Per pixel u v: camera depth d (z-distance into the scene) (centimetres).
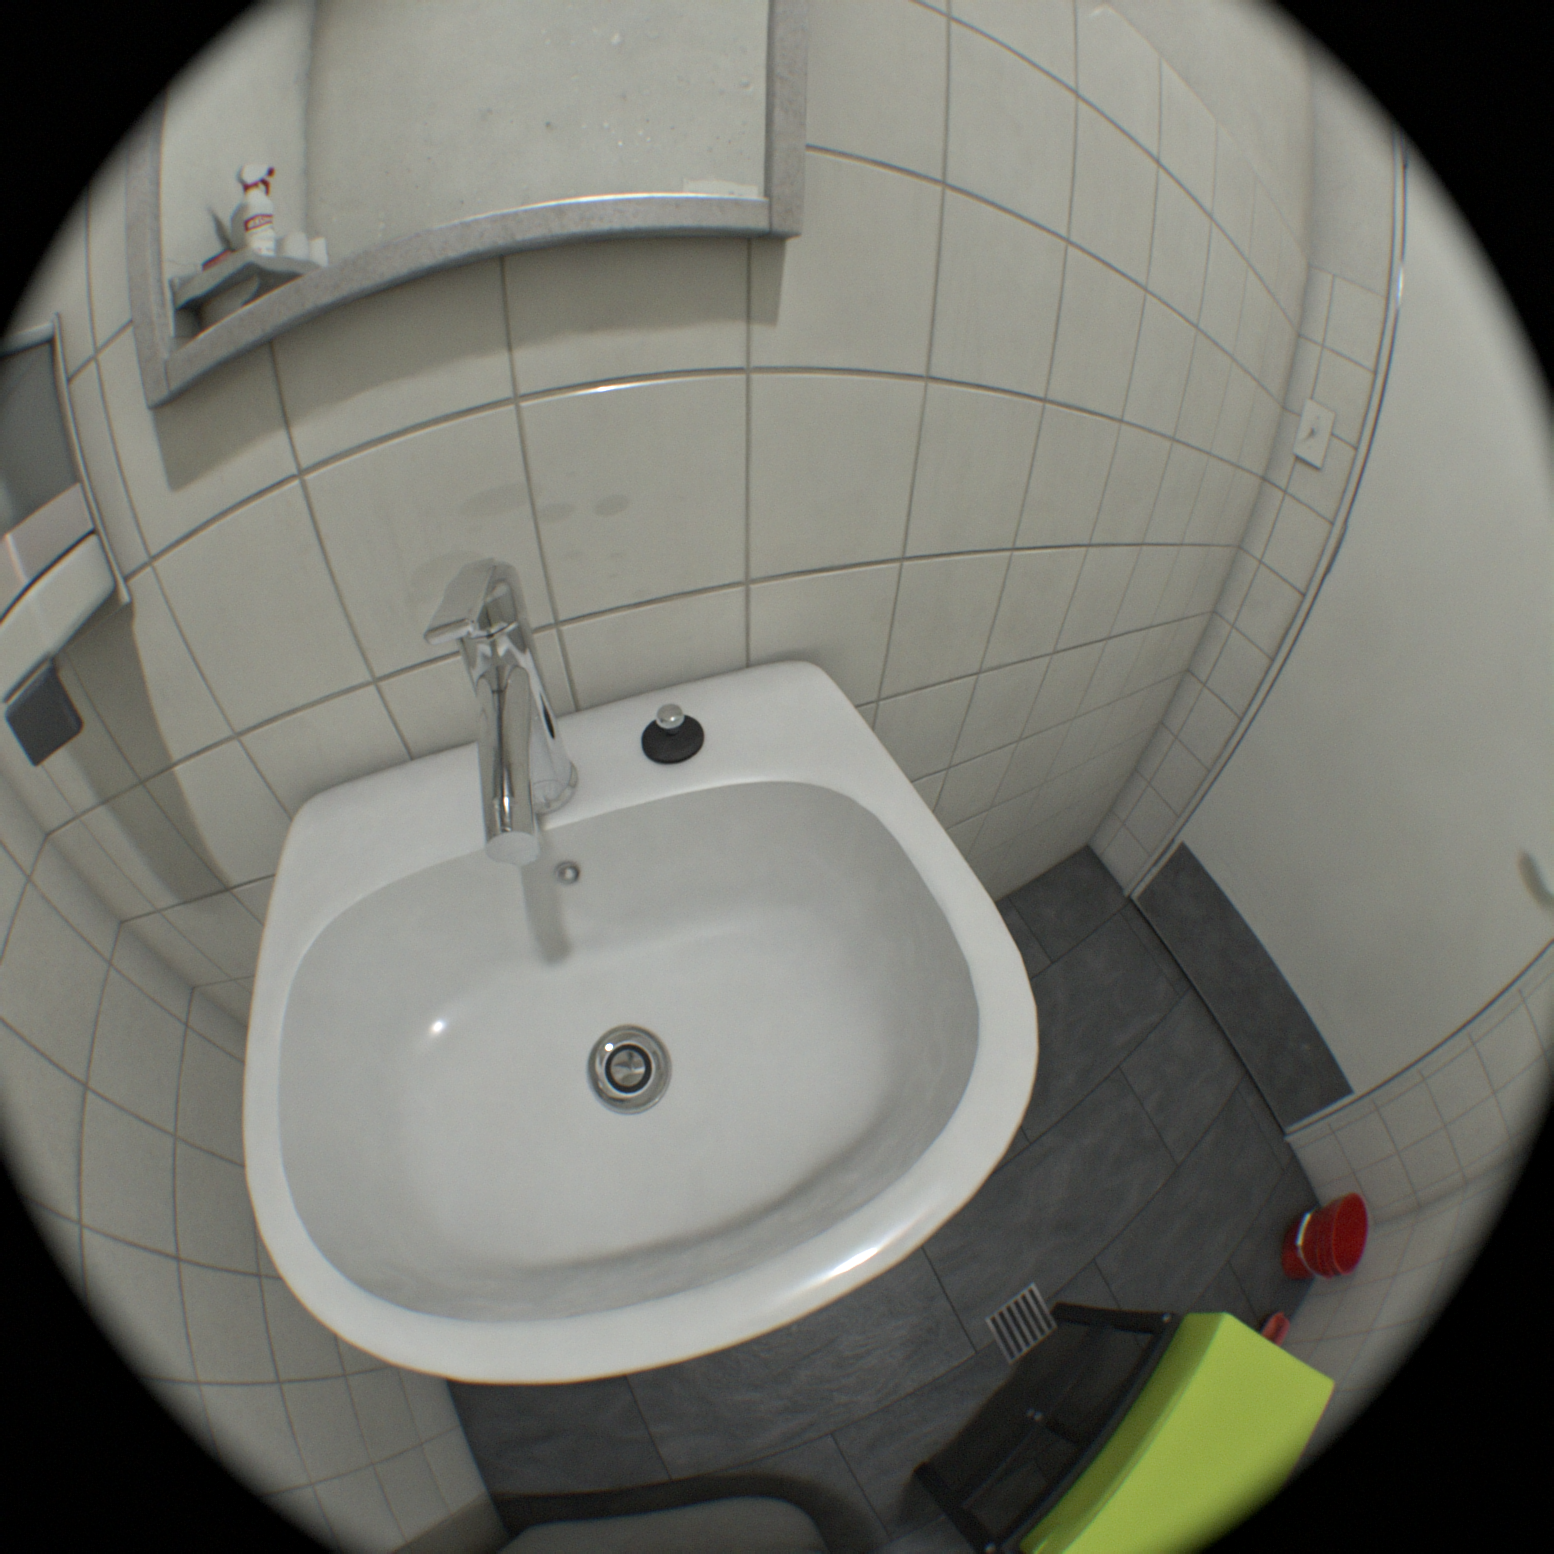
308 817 30.2
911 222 24.2
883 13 12.1
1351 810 54.4
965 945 26.4
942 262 26.8
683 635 39.7
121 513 12.3
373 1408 20.9
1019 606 53.7
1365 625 46.6
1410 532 32.4
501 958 35.8
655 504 32.3
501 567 23.8
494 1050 32.7
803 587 41.3
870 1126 28.7
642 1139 29.6
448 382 21.7
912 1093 27.5
